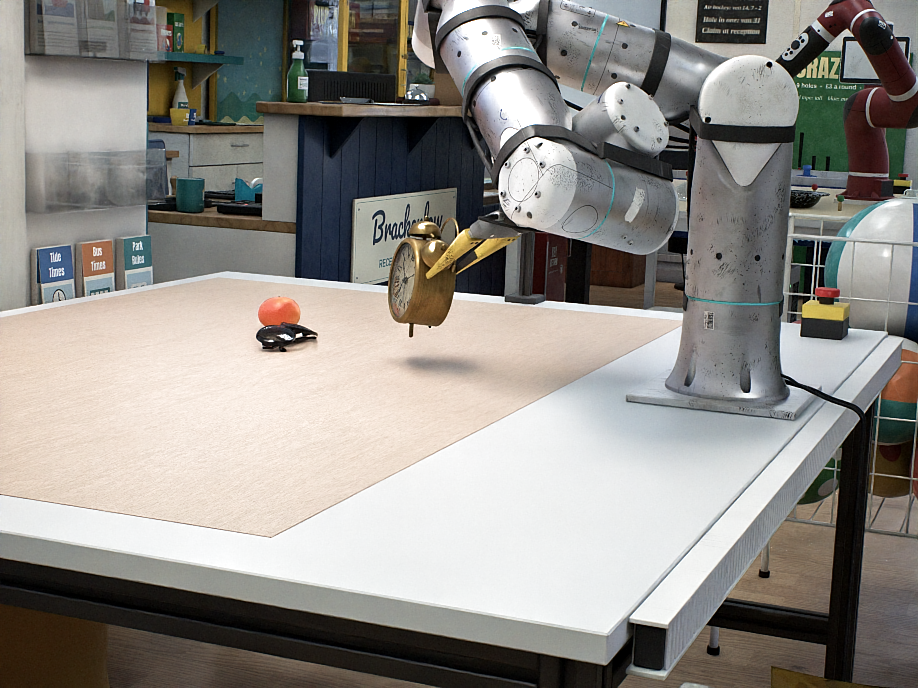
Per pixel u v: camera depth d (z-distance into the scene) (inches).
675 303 336.55
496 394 77.15
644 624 45.18
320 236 168.72
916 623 133.68
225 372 80.05
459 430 68.62
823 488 121.43
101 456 61.33
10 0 105.33
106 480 57.72
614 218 69.19
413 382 79.41
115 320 95.65
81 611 50.74
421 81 196.93
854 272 122.07
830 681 25.17
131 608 50.09
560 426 70.48
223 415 69.74
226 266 168.93
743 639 127.84
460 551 50.73
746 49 360.84
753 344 76.27
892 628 132.13
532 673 45.43
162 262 171.81
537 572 48.84
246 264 168.00
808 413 75.78
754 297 75.90
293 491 57.22
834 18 197.86
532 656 44.92
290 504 55.43
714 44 363.36
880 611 136.44
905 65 197.26
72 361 81.39
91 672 94.24
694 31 364.65
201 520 52.97
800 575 145.84
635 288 360.19
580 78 78.71
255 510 54.47
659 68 77.42
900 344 100.67
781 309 77.31
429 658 46.63
